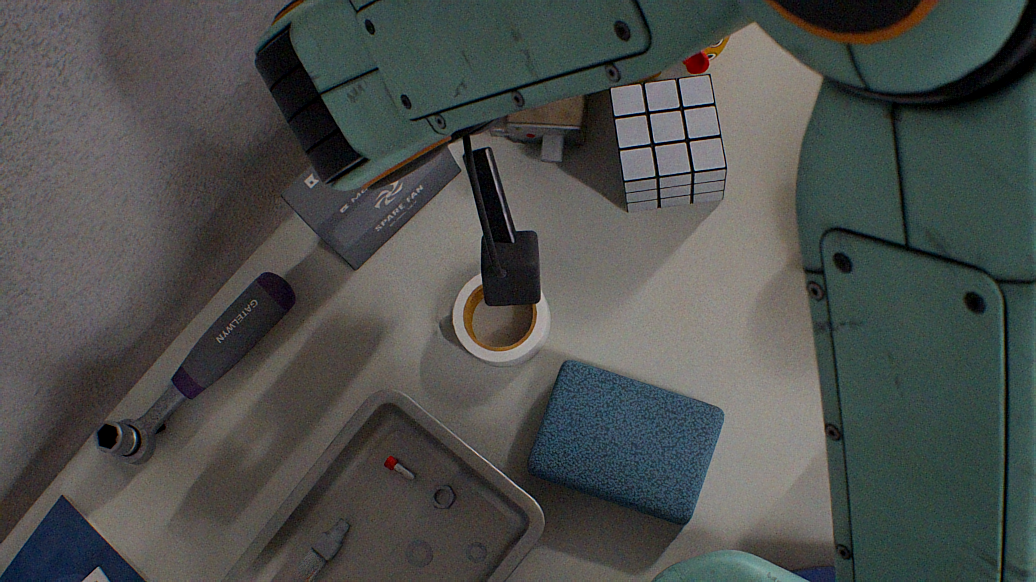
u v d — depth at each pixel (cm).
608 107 69.2
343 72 31.0
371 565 65.4
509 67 25.3
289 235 69.6
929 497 22.1
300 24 31.3
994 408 19.5
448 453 65.6
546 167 68.9
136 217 64.3
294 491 64.4
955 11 14.8
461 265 68.3
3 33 44.9
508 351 65.3
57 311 64.1
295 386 68.0
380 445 66.5
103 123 55.5
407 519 65.7
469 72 26.6
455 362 67.4
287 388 68.0
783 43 17.7
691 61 66.7
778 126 68.2
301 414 67.6
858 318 20.9
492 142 69.5
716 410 63.3
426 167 65.0
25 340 63.3
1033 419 19.1
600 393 63.9
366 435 66.0
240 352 67.1
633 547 64.7
